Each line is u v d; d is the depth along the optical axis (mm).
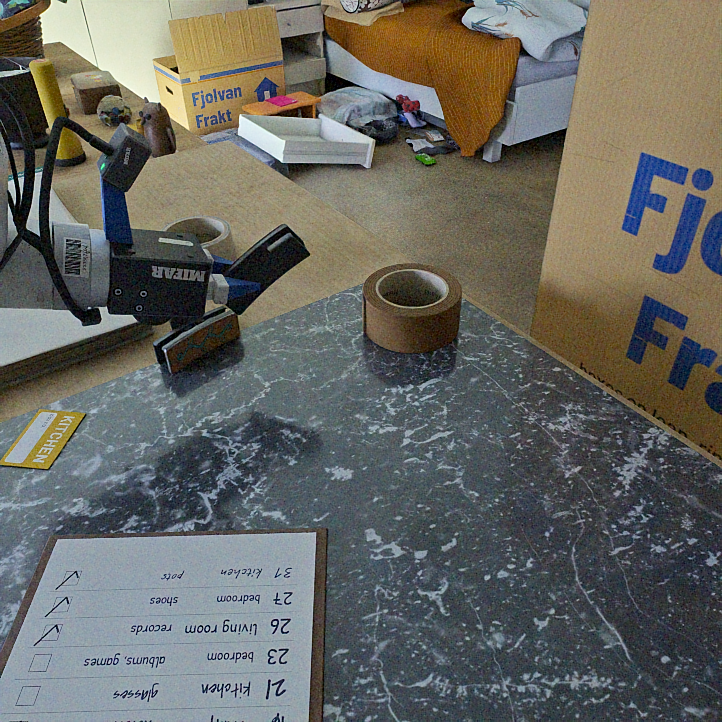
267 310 792
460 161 3104
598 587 491
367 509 552
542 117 2965
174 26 2901
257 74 3206
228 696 428
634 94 696
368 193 2840
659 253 744
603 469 582
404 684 437
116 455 605
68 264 527
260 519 545
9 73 1298
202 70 3043
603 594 486
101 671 442
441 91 3085
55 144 489
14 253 509
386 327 705
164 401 663
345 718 421
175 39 2924
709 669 441
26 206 477
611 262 804
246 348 730
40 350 690
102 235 553
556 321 921
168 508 556
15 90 1235
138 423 638
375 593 490
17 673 442
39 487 577
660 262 747
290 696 427
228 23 3025
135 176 525
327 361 709
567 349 923
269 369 700
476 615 475
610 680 437
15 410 659
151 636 461
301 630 463
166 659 448
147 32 3202
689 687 432
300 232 949
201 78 3059
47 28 2945
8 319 737
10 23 1617
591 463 588
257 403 658
